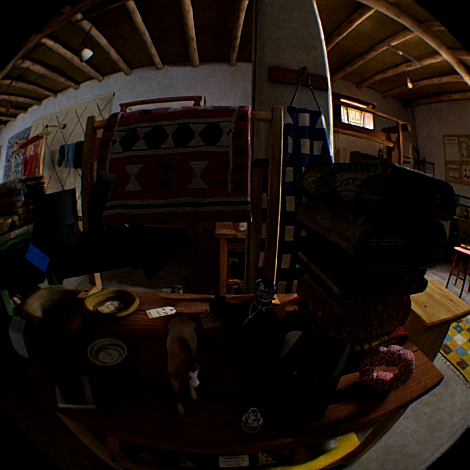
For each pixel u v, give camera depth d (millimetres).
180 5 1358
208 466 420
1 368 468
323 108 838
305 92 818
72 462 234
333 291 432
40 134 2486
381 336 461
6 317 206
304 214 609
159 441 246
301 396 302
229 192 672
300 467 438
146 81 3167
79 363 375
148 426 272
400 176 311
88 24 1100
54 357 232
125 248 284
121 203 657
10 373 511
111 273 2205
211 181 666
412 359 311
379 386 343
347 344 348
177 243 324
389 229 355
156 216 665
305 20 716
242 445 259
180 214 677
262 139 858
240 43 2574
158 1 1234
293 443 265
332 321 449
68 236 243
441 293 643
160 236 298
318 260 502
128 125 603
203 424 300
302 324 623
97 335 493
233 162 656
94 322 545
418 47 1325
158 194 655
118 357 424
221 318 648
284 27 728
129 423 266
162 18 1664
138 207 646
